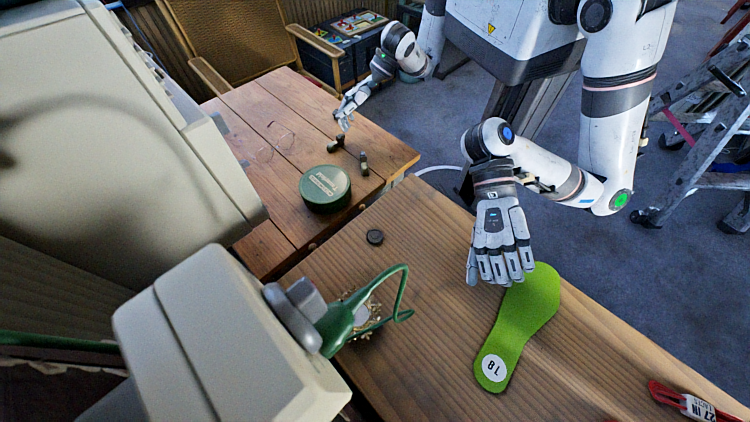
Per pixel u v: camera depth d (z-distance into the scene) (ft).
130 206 0.925
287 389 0.217
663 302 4.066
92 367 0.429
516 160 1.456
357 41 5.779
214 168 1.062
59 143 0.708
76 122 0.707
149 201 0.960
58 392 0.357
